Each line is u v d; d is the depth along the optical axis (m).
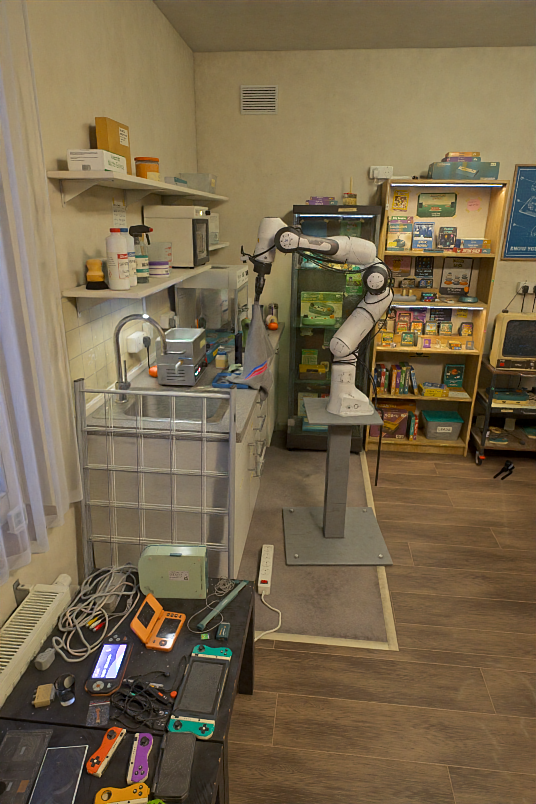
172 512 1.930
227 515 1.910
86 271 1.901
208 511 1.827
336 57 3.139
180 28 2.811
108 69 2.007
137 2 2.268
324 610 2.170
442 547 2.600
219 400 2.177
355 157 3.316
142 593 1.607
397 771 1.540
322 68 3.166
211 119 3.327
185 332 2.425
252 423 2.413
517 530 2.751
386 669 1.889
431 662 1.922
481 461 3.442
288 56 3.163
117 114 2.111
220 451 1.821
